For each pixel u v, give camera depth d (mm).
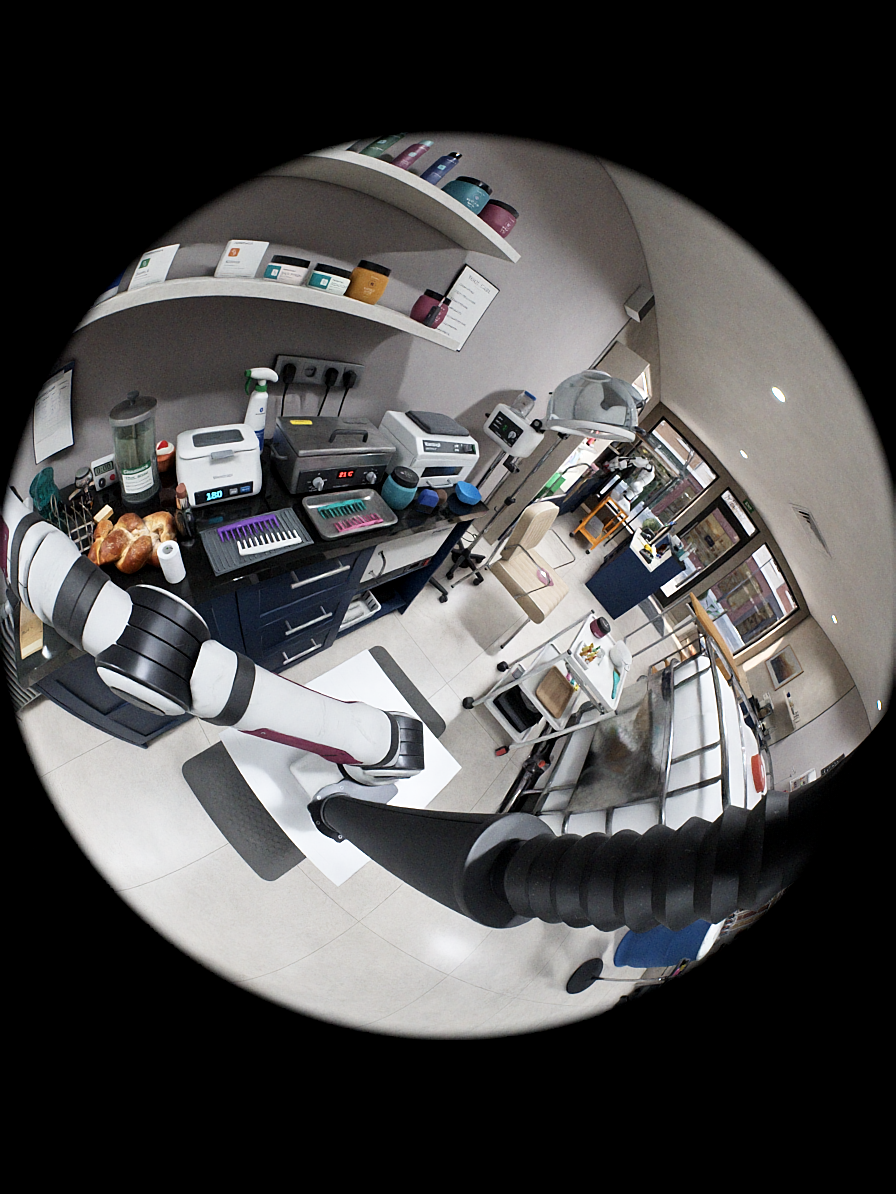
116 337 171
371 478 811
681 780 648
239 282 238
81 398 189
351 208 277
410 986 445
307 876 724
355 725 244
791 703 2085
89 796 309
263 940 396
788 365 501
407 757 310
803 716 1783
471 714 1601
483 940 754
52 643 177
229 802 758
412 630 1750
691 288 699
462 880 70
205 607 501
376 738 253
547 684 1388
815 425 600
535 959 691
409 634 1722
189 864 479
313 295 359
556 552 3472
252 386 597
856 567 735
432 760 629
